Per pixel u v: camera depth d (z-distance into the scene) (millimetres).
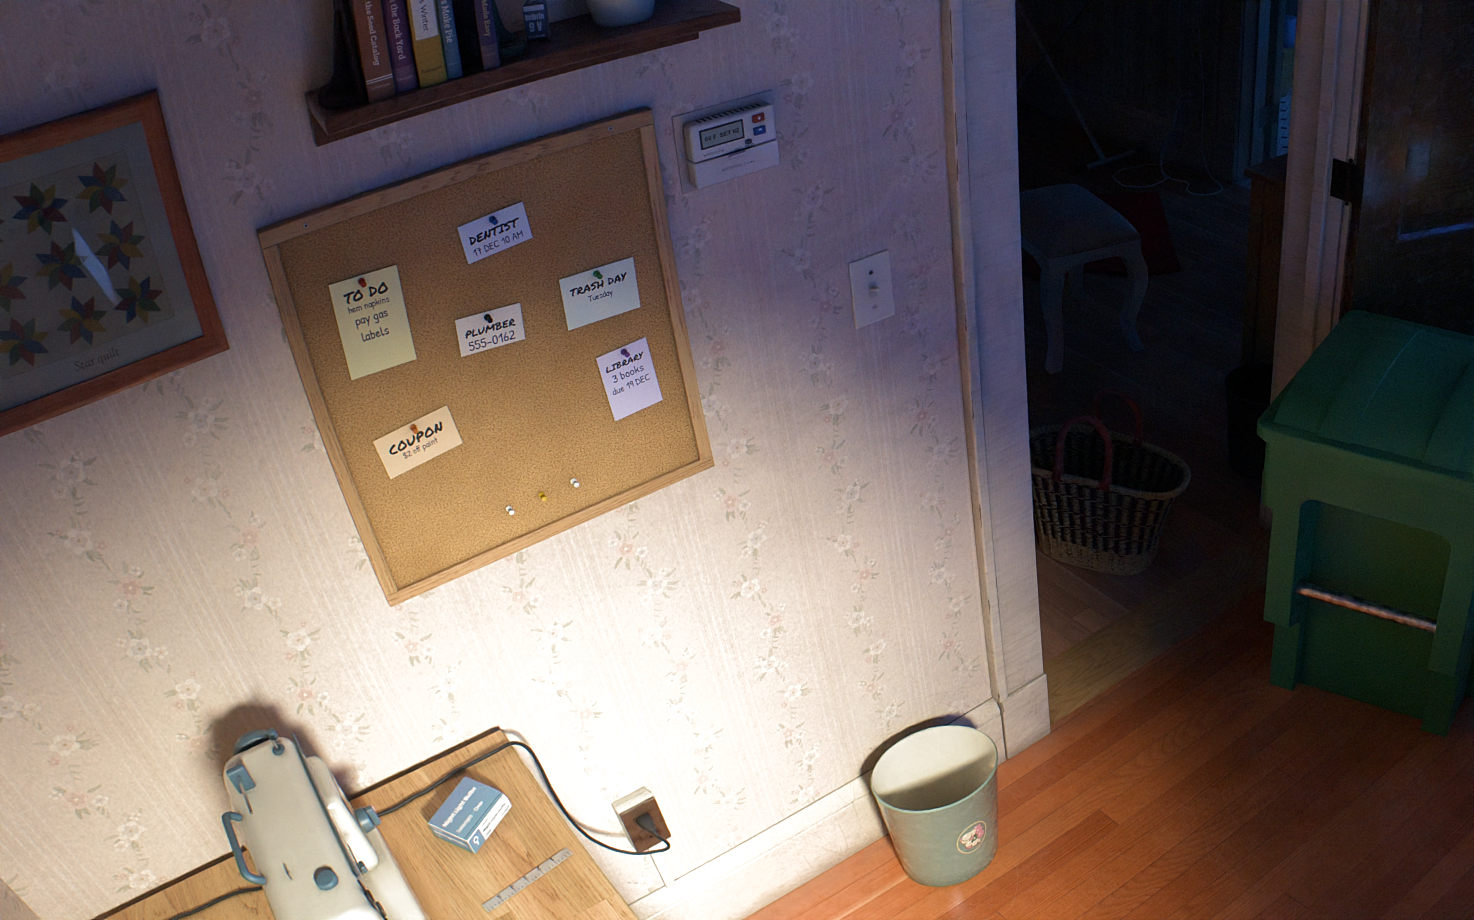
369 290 1269
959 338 2039
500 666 1575
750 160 1608
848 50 1692
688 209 1592
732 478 1797
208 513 1177
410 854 1338
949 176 1902
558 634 1639
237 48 1062
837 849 2227
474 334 1396
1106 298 4380
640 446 1641
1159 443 3613
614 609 1704
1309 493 2395
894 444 2022
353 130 1190
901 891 2198
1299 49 2669
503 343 1431
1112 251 3858
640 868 1887
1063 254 3767
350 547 1347
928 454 2087
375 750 1438
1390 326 2627
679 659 1826
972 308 2008
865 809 2249
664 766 1866
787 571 1939
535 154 1380
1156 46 5377
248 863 1254
